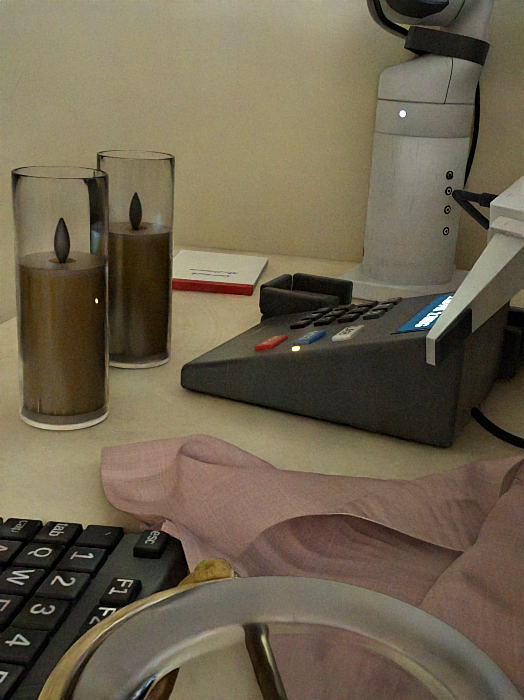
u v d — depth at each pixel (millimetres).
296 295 711
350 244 1034
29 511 441
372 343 536
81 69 1049
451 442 530
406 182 834
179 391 608
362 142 997
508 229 472
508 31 930
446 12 800
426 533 409
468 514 437
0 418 549
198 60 1013
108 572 360
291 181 1029
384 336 546
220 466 444
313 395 559
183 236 1080
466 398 544
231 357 587
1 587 343
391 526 398
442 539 411
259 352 583
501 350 639
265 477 444
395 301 647
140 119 1050
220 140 1034
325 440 542
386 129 835
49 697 69
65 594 338
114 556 372
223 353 607
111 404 580
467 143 843
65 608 330
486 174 976
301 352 558
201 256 978
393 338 534
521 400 627
